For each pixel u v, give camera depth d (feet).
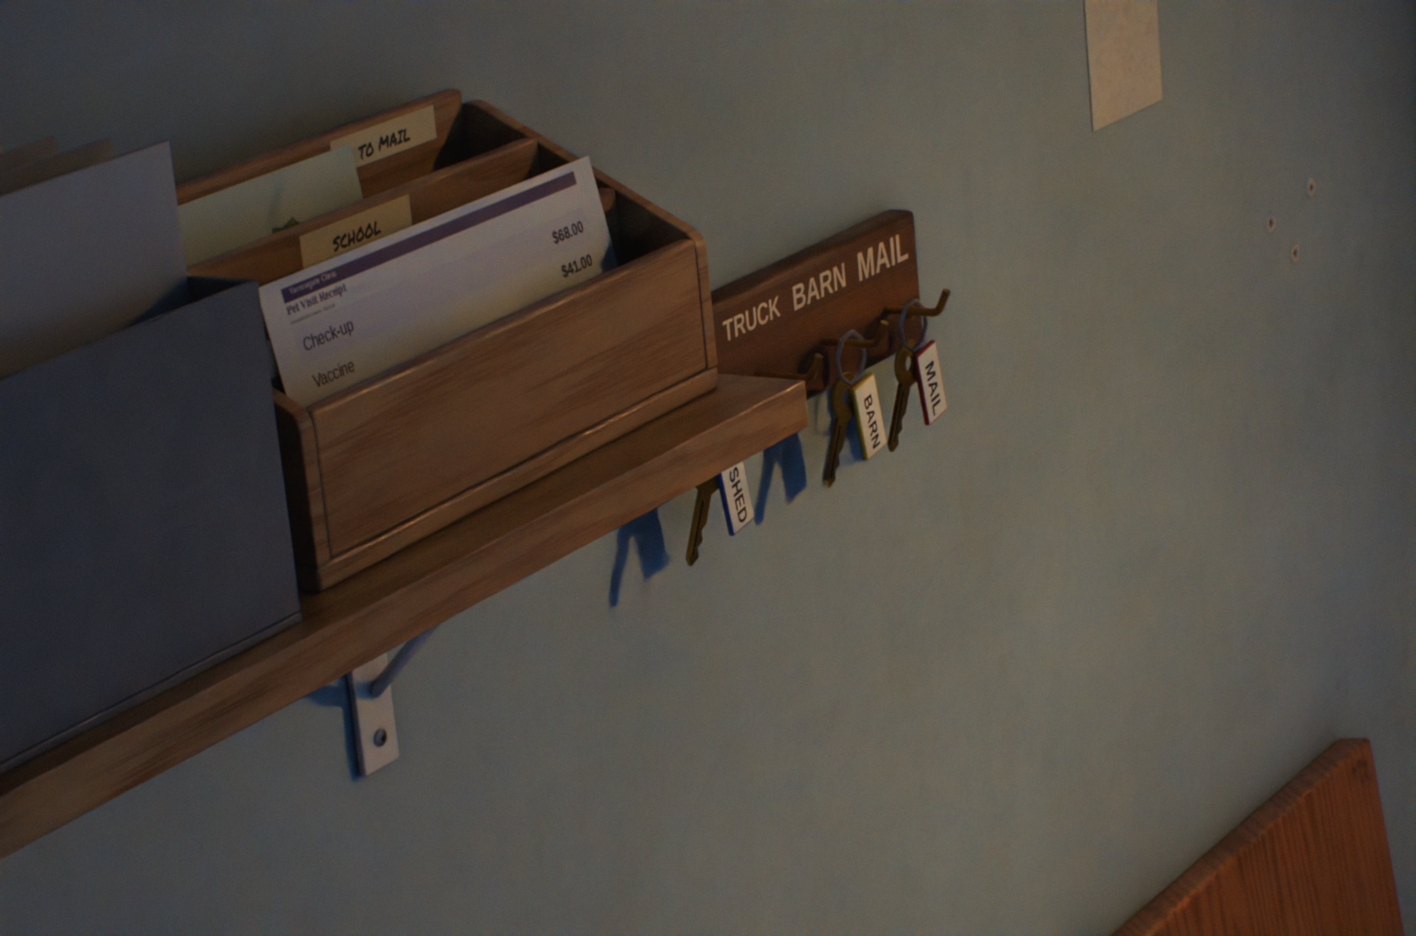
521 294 4.707
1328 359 7.819
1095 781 7.044
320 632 4.111
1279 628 7.719
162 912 4.774
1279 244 7.557
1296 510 7.742
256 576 4.070
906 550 6.348
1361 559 8.065
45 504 3.773
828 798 6.195
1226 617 7.488
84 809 3.803
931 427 6.386
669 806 5.781
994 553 6.620
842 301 5.994
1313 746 7.927
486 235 4.661
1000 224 6.536
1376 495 8.107
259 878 4.937
